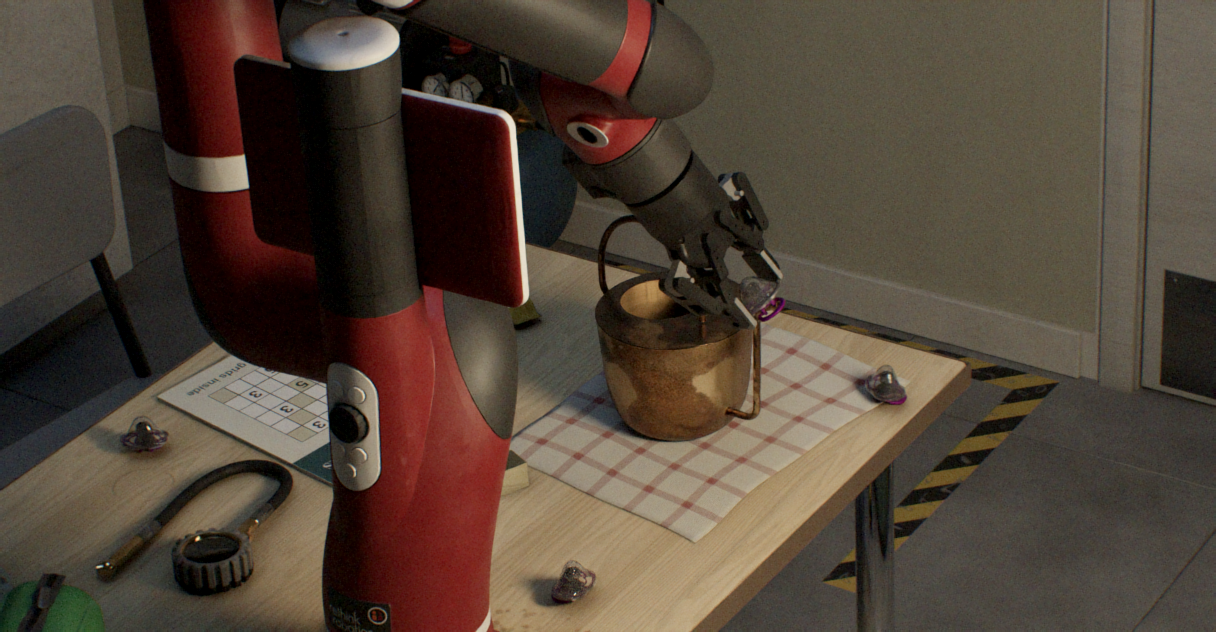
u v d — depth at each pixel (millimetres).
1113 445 4141
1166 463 4092
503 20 2242
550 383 2946
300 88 2179
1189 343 4172
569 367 2971
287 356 2404
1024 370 4329
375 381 2282
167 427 2917
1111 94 4040
